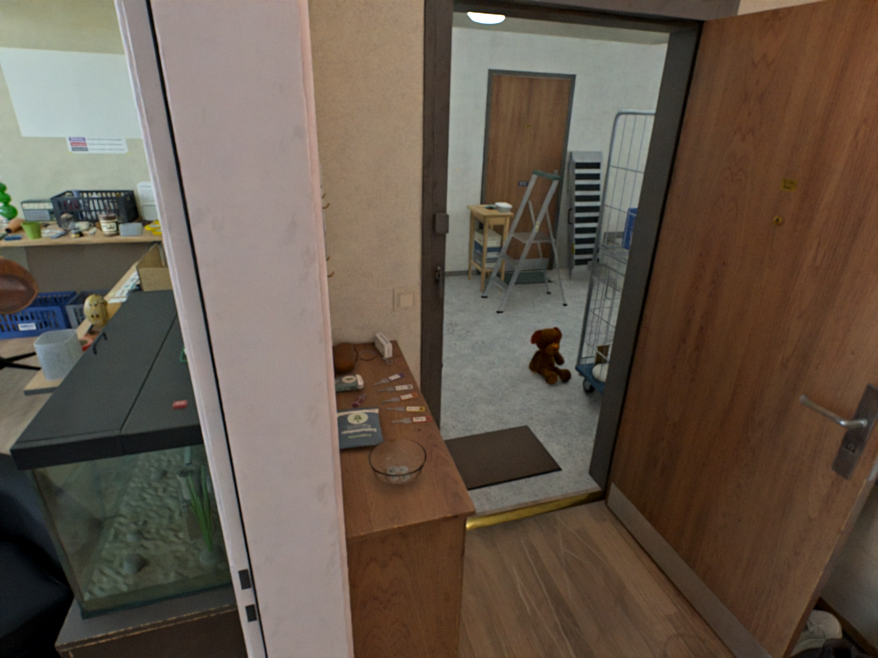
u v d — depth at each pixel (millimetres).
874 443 1249
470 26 4469
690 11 1579
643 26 1674
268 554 774
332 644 899
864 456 1274
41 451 882
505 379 3482
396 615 1072
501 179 5253
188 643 1103
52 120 3937
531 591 1963
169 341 1263
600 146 5464
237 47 505
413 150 1502
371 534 946
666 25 1638
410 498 1027
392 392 1400
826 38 1256
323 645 893
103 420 950
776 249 1441
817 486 1399
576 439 2879
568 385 3439
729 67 1523
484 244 4891
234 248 580
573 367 3682
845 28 1214
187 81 503
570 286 5367
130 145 4160
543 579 2015
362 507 999
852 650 1618
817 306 1347
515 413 3100
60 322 3815
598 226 2973
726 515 1713
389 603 1050
